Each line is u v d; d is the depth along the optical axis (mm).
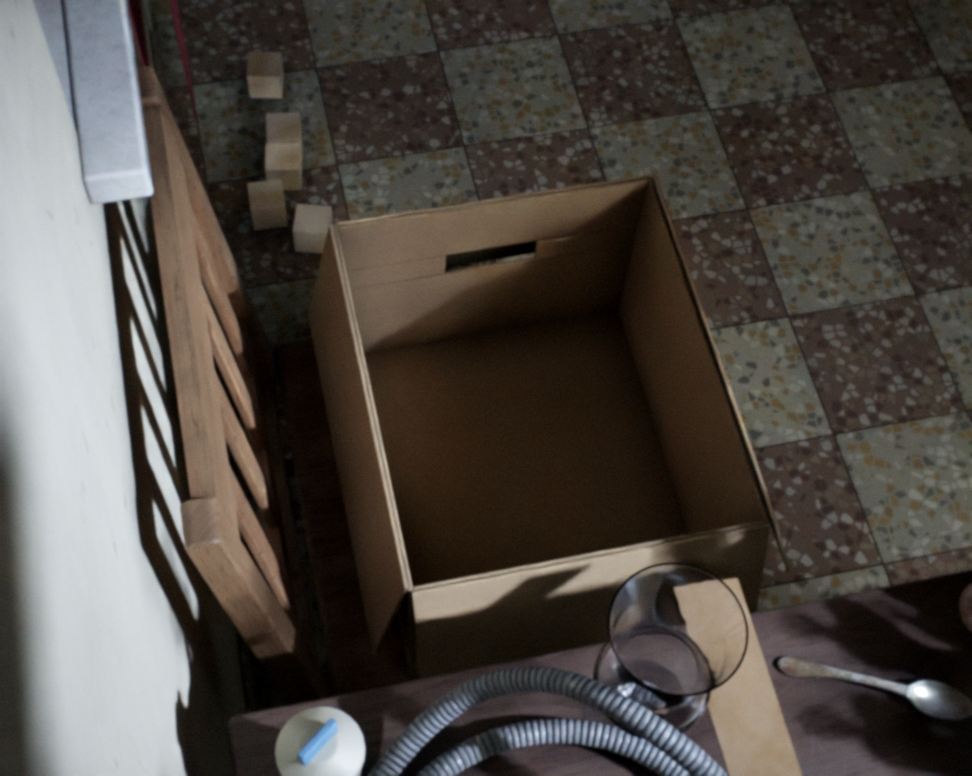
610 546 1369
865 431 1964
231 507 967
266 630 1039
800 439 1954
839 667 1014
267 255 2071
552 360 1468
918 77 2285
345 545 1363
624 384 1457
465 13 2317
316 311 1340
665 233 1277
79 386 759
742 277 2082
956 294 2081
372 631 1212
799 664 1012
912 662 1018
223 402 1050
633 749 959
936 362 2023
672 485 1403
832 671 1004
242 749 970
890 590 1044
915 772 979
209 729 1155
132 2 1358
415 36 2289
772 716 995
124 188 955
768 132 2218
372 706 988
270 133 2116
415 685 996
